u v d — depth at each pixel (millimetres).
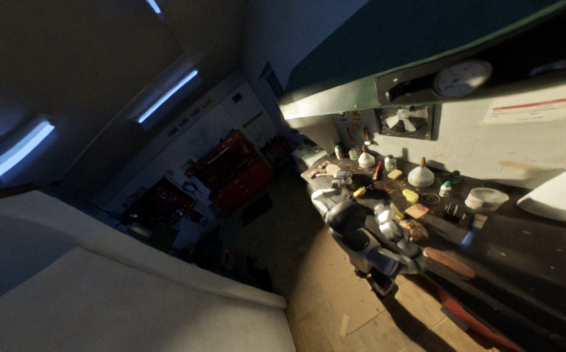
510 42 141
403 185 706
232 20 1229
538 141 342
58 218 385
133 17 639
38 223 346
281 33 1043
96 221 478
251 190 3219
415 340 673
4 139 686
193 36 1091
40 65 546
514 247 346
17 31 459
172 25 853
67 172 1314
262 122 3235
